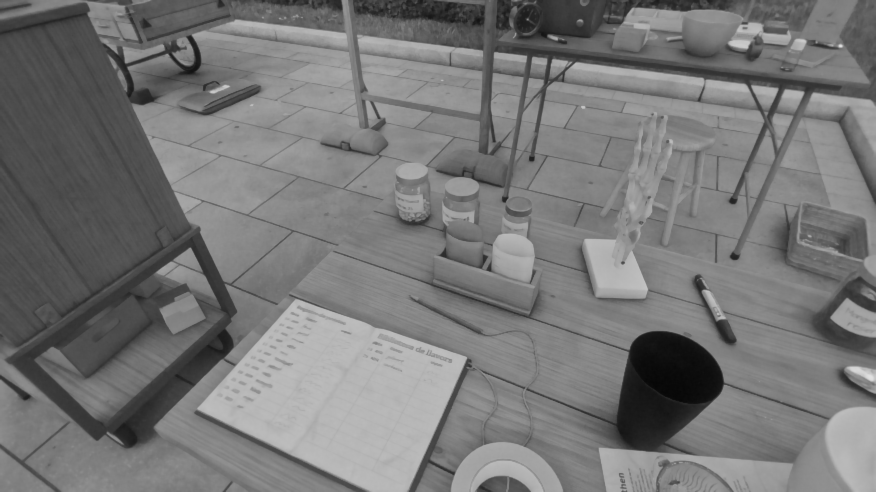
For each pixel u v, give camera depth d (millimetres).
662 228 2060
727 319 687
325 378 610
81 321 1009
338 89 3475
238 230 2110
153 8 2853
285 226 2128
